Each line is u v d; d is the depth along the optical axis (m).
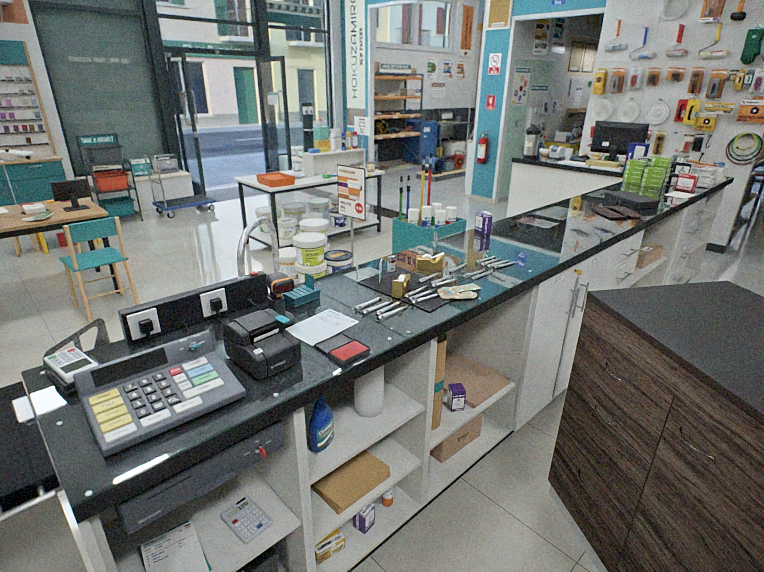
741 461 1.165
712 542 1.268
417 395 1.782
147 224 6.115
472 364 2.415
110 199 6.179
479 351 2.425
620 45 5.450
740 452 1.166
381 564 1.846
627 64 5.510
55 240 5.465
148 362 1.178
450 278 1.951
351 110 9.280
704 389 1.259
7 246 5.249
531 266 2.092
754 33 4.530
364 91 8.858
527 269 2.057
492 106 6.965
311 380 1.273
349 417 1.700
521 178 5.137
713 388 1.229
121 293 4.095
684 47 5.065
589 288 2.529
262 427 1.153
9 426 1.084
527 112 7.244
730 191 5.118
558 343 2.461
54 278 4.431
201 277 4.501
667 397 1.391
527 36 6.670
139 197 6.641
